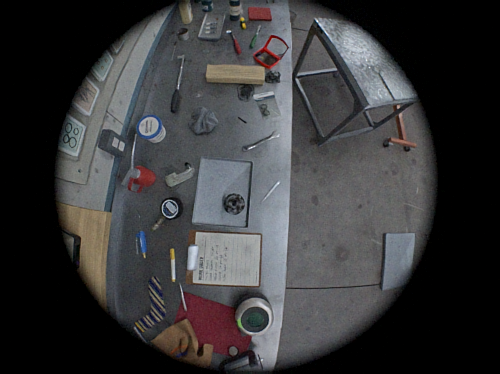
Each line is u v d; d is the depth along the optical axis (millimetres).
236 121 813
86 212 303
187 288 664
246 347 625
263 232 725
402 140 1711
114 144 582
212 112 776
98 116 503
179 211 668
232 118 814
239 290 675
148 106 803
